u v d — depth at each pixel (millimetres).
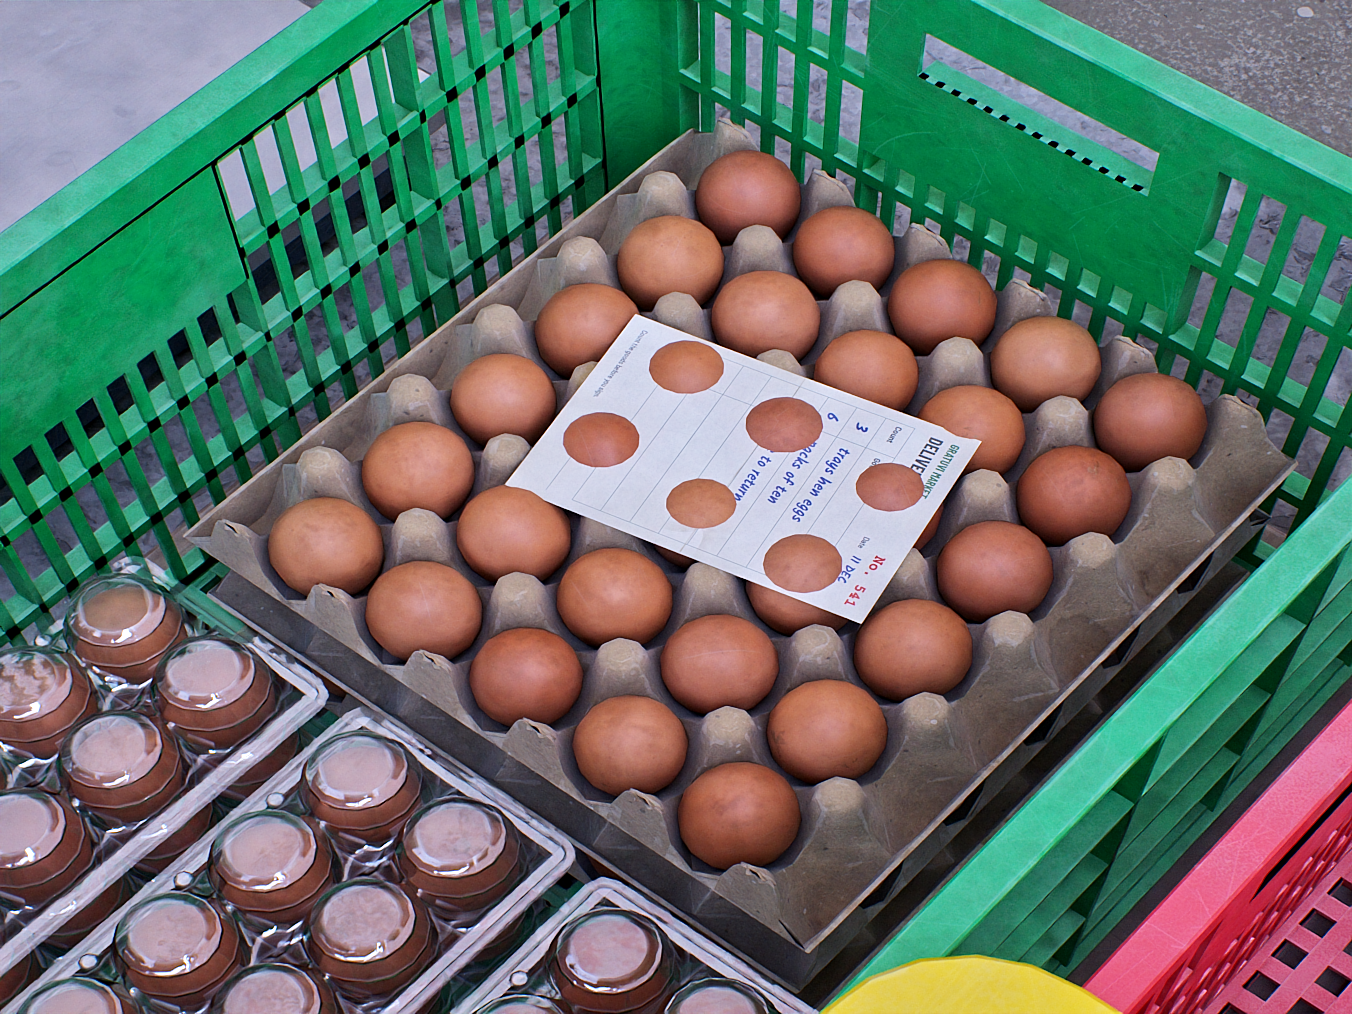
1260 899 861
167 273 978
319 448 1011
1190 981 865
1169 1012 888
